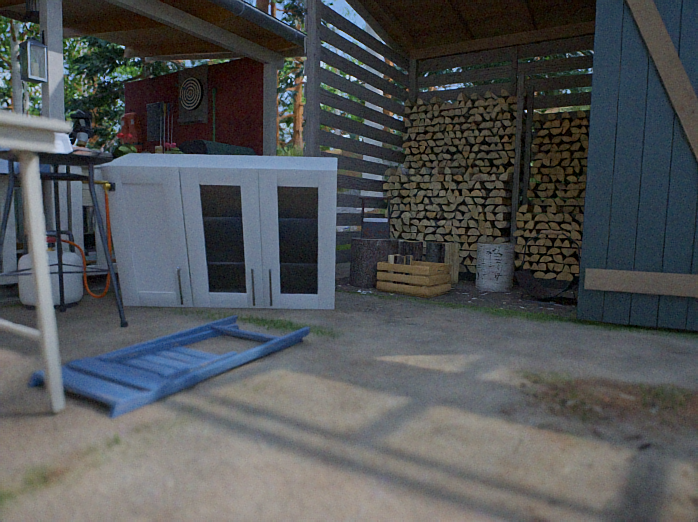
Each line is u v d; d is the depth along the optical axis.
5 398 1.299
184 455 1.025
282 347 1.837
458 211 3.909
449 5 3.876
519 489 0.921
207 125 4.927
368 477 0.956
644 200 2.202
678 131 2.123
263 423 1.192
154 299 2.574
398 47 4.780
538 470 0.991
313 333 2.092
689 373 1.630
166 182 2.335
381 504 0.867
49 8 2.733
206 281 2.540
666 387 1.491
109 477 0.931
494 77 4.342
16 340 1.870
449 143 4.230
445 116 4.221
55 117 2.814
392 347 1.898
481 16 4.099
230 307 2.601
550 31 4.012
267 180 2.342
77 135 3.357
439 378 1.547
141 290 2.560
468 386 1.479
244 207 2.391
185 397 1.345
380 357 1.763
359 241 3.401
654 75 2.141
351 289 3.329
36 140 1.058
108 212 2.303
